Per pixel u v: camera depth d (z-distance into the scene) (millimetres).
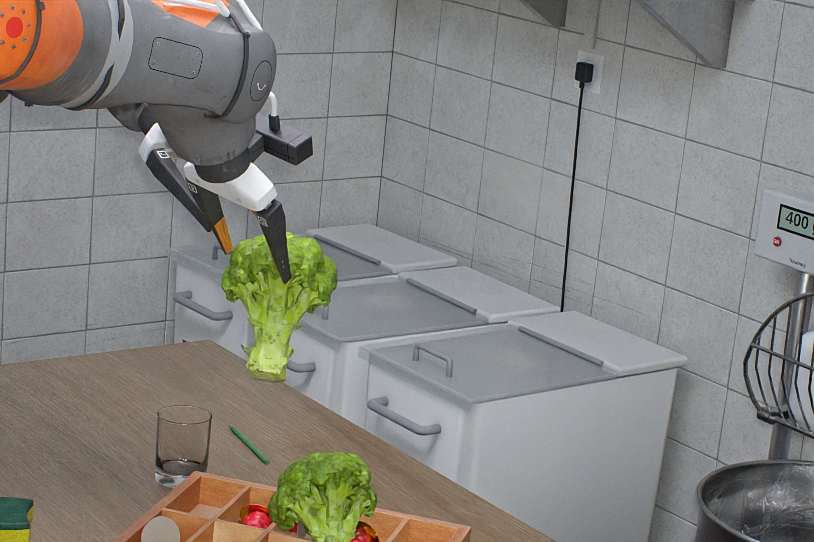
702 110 3686
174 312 4290
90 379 3065
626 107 3855
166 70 1808
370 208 4557
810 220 3362
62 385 3025
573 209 4010
